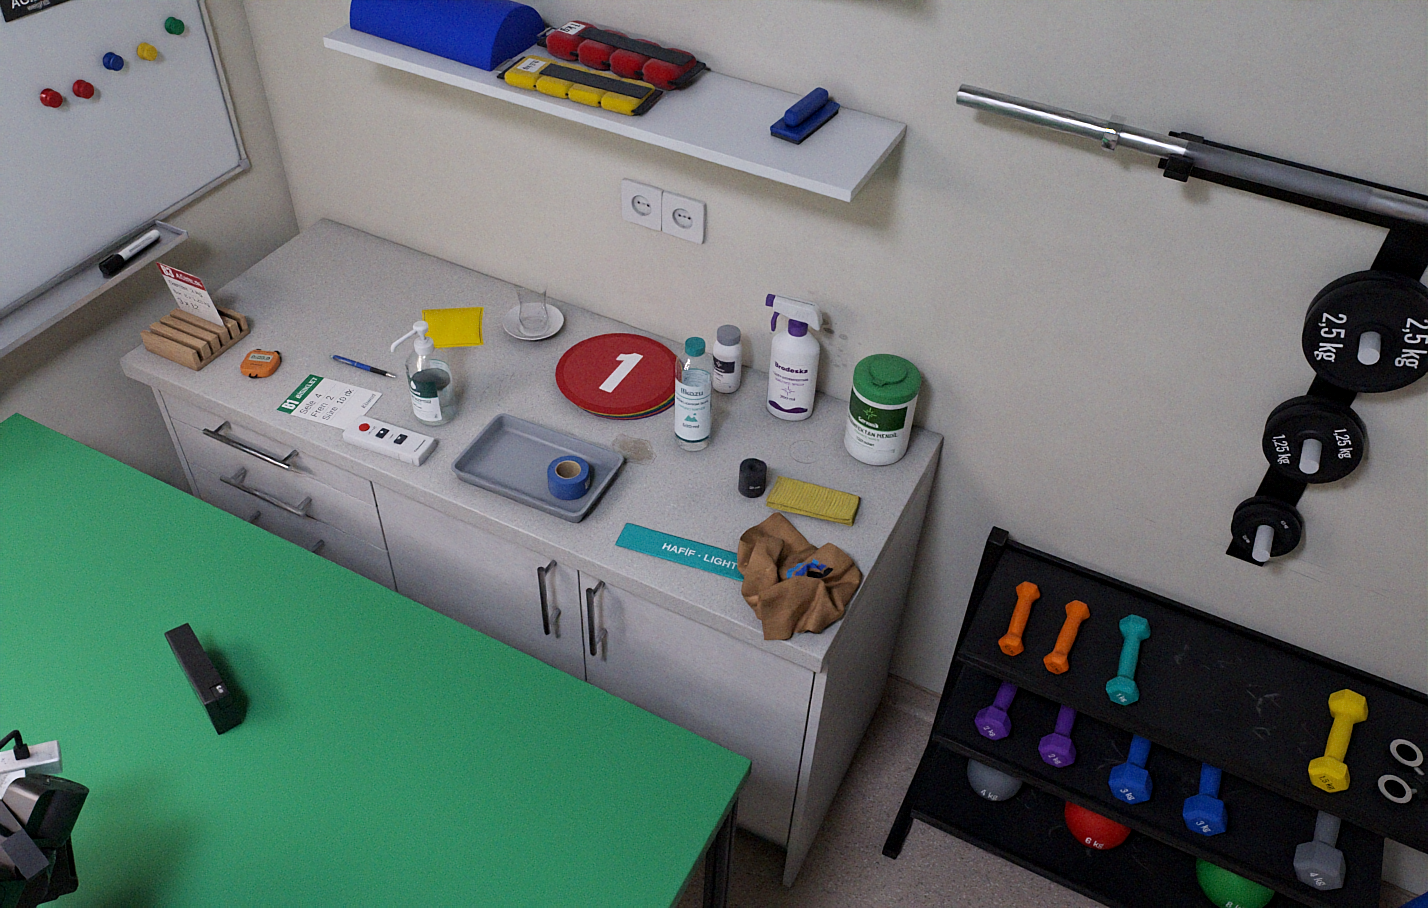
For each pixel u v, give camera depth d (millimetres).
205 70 2153
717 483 1945
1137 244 1675
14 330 1923
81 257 2047
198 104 2165
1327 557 1854
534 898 1340
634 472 1955
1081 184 1658
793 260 1975
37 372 2060
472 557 2047
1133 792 1936
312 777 1439
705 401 1923
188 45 2101
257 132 2336
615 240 2133
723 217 1987
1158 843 2198
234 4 2178
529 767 1462
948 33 1612
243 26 2214
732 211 1971
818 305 1930
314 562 1689
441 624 1618
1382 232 1512
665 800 1438
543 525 1858
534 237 2224
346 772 1446
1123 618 1915
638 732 1506
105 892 1323
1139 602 1979
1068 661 1882
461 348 2173
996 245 1781
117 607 1614
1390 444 1687
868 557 1840
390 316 2234
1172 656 1898
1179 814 1956
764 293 2049
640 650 1982
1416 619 1849
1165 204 1620
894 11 1628
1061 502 2033
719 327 2051
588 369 2117
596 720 1516
